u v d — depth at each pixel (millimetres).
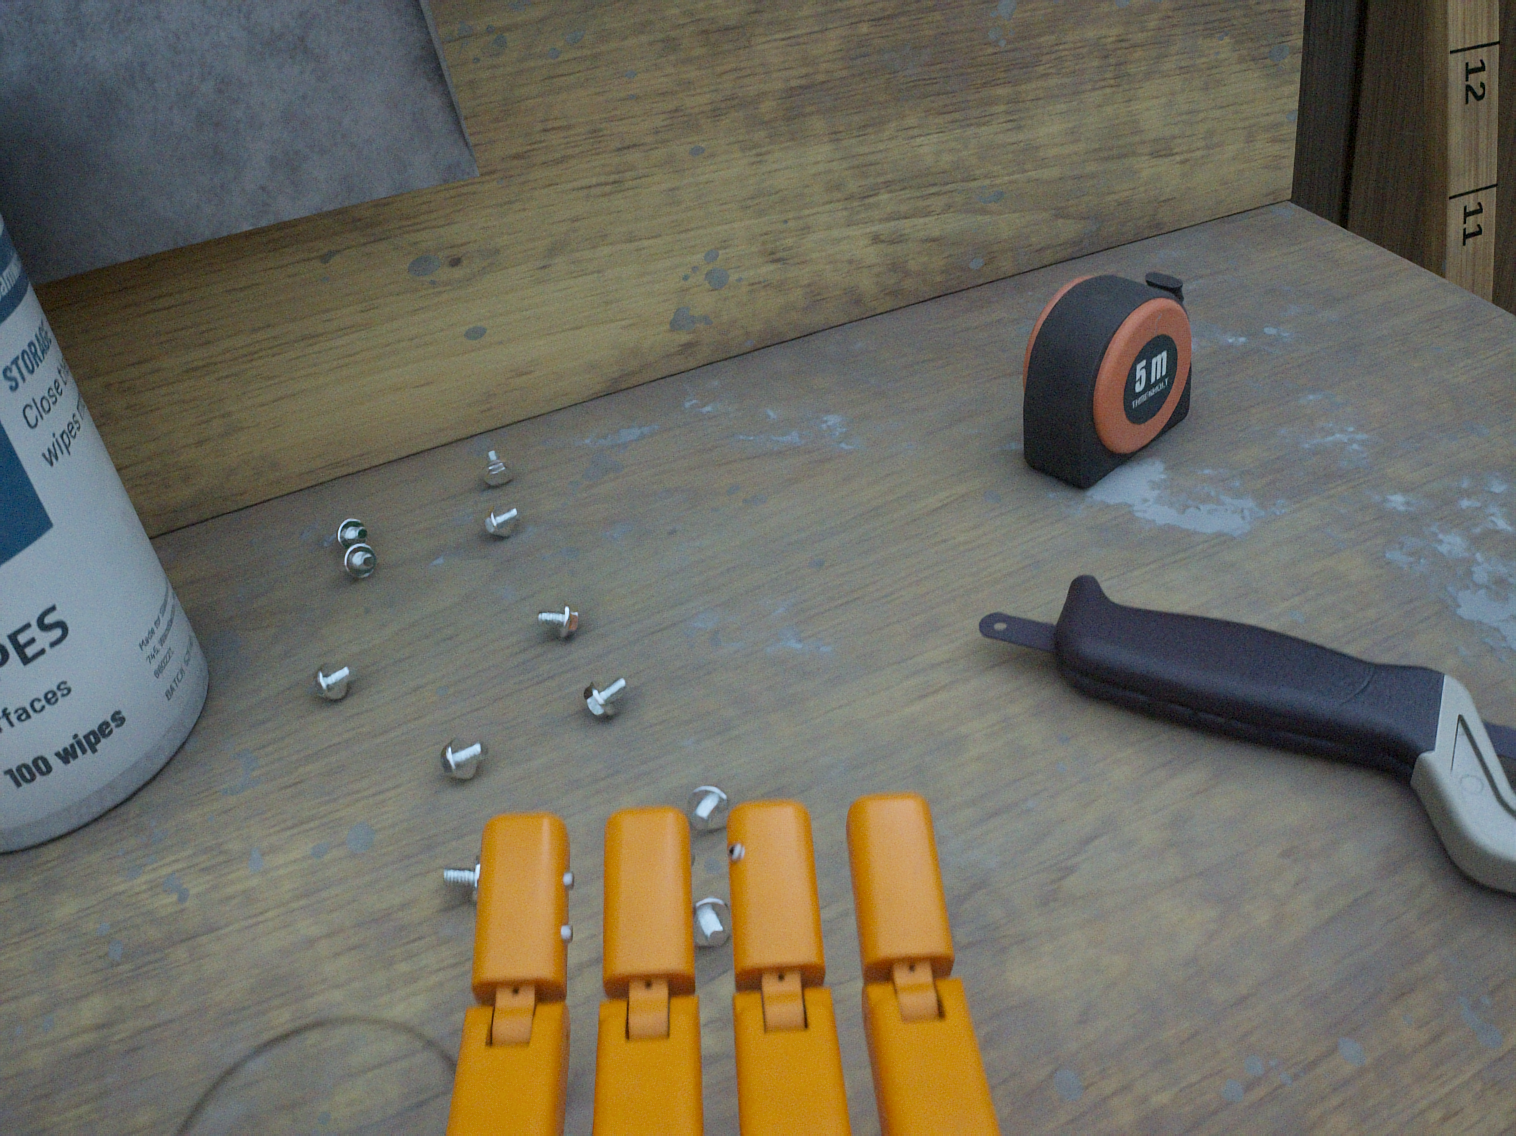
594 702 398
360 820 382
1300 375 517
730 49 513
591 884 351
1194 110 609
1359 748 338
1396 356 520
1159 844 336
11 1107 310
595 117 508
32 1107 310
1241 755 357
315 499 539
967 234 600
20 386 344
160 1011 332
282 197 425
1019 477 483
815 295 588
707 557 467
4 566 346
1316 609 401
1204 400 510
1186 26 582
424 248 510
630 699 411
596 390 573
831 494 490
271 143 417
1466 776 319
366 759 404
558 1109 170
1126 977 305
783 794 369
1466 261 684
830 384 559
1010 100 571
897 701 394
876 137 557
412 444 554
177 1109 306
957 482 485
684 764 384
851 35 528
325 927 350
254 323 500
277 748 413
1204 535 440
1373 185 790
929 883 196
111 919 360
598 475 523
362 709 424
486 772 392
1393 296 563
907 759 374
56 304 466
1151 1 569
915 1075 170
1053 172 599
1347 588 407
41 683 364
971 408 528
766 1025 182
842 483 495
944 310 603
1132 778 356
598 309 553
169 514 528
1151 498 461
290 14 400
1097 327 443
